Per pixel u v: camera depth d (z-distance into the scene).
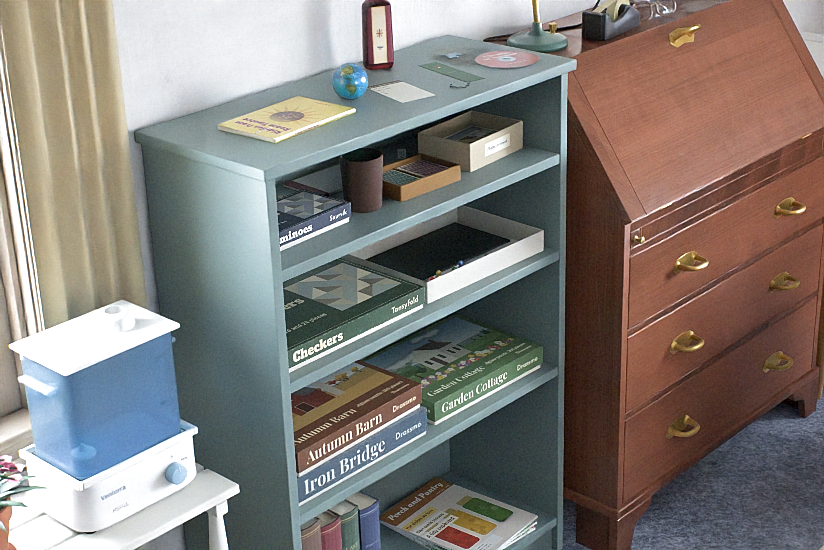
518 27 3.132
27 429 2.421
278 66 2.649
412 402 2.705
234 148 2.323
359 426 2.603
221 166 2.290
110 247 2.398
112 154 2.372
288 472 2.453
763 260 3.290
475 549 3.001
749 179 3.150
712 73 3.127
